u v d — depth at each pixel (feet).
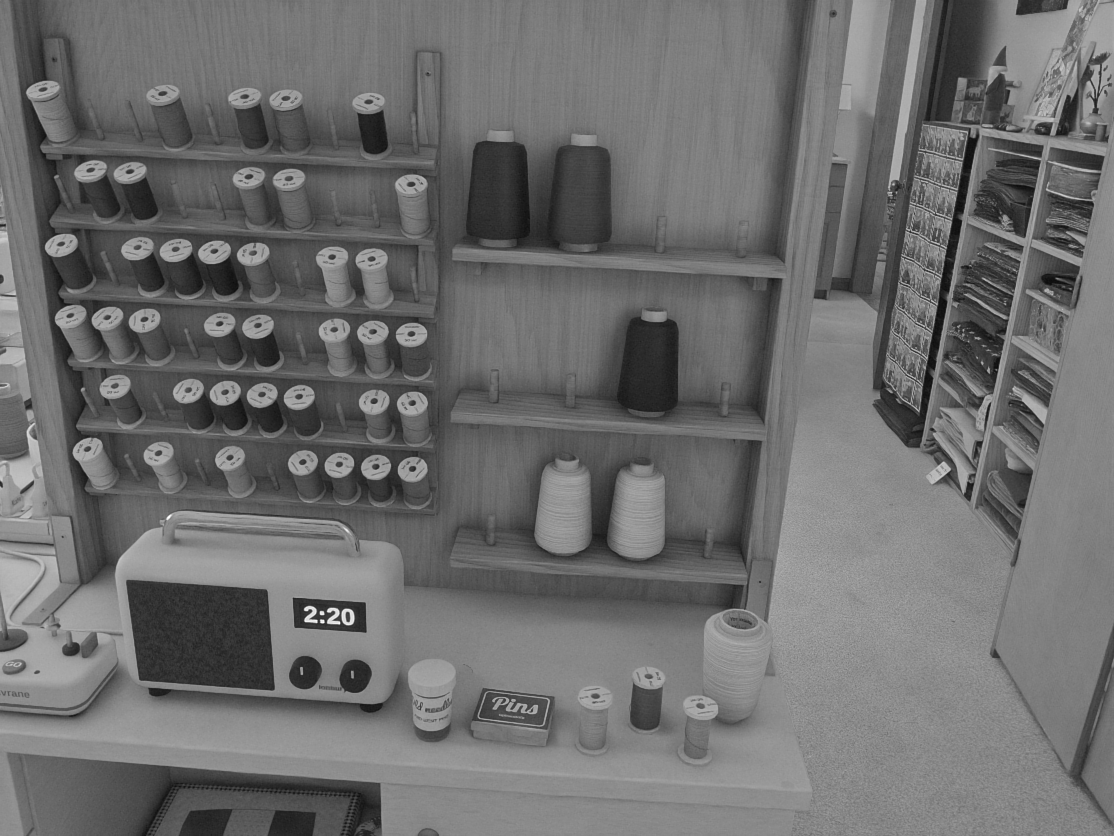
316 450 3.520
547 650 3.330
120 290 3.232
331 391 3.438
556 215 2.990
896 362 12.920
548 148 3.116
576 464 3.326
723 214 3.163
